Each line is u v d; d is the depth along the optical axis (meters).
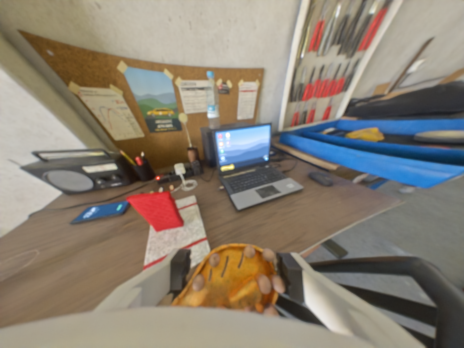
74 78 0.519
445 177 0.455
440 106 0.828
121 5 0.487
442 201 1.422
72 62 0.502
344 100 1.069
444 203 1.402
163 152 0.792
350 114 1.028
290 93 0.847
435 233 1.152
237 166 0.620
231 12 0.593
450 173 0.447
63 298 0.289
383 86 1.291
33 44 0.472
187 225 0.398
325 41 0.801
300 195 0.503
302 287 0.069
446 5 1.103
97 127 0.619
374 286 0.854
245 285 0.068
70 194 0.553
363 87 1.248
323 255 0.969
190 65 0.619
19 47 0.478
